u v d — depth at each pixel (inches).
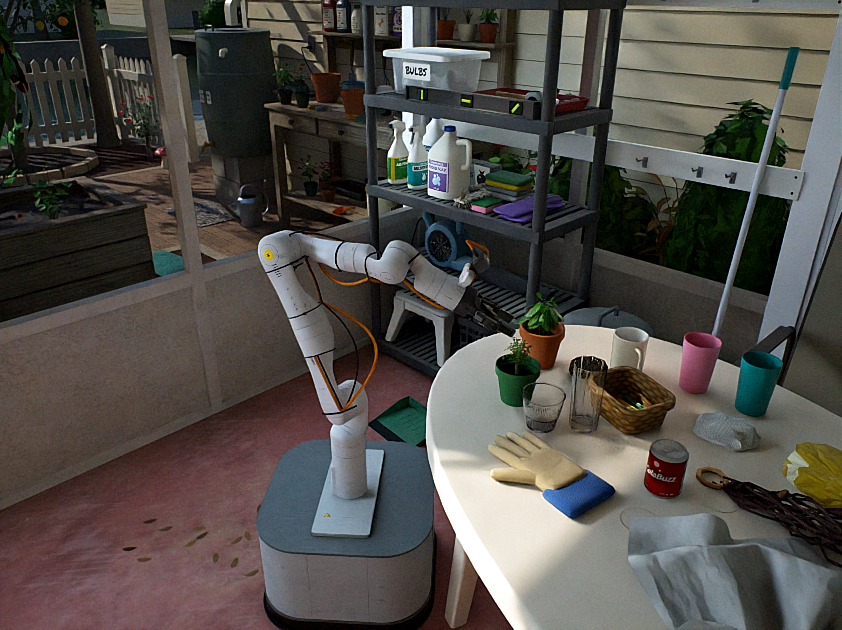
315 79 176.60
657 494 48.27
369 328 128.19
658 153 92.15
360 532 67.32
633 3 88.32
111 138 285.99
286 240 64.38
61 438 90.91
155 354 97.20
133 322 93.24
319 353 65.59
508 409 58.58
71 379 89.39
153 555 80.39
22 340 83.40
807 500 46.15
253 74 191.66
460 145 102.53
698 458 52.57
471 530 45.57
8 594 75.13
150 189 226.36
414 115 120.71
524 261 116.61
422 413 107.13
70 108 282.58
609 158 97.57
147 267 137.13
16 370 83.98
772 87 112.21
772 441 54.60
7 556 80.14
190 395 103.69
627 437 54.99
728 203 98.26
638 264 100.43
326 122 162.13
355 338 126.26
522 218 94.40
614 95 131.94
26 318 83.02
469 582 68.26
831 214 80.22
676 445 48.22
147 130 257.77
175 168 90.00
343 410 65.80
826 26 104.27
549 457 51.17
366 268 61.22
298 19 192.19
